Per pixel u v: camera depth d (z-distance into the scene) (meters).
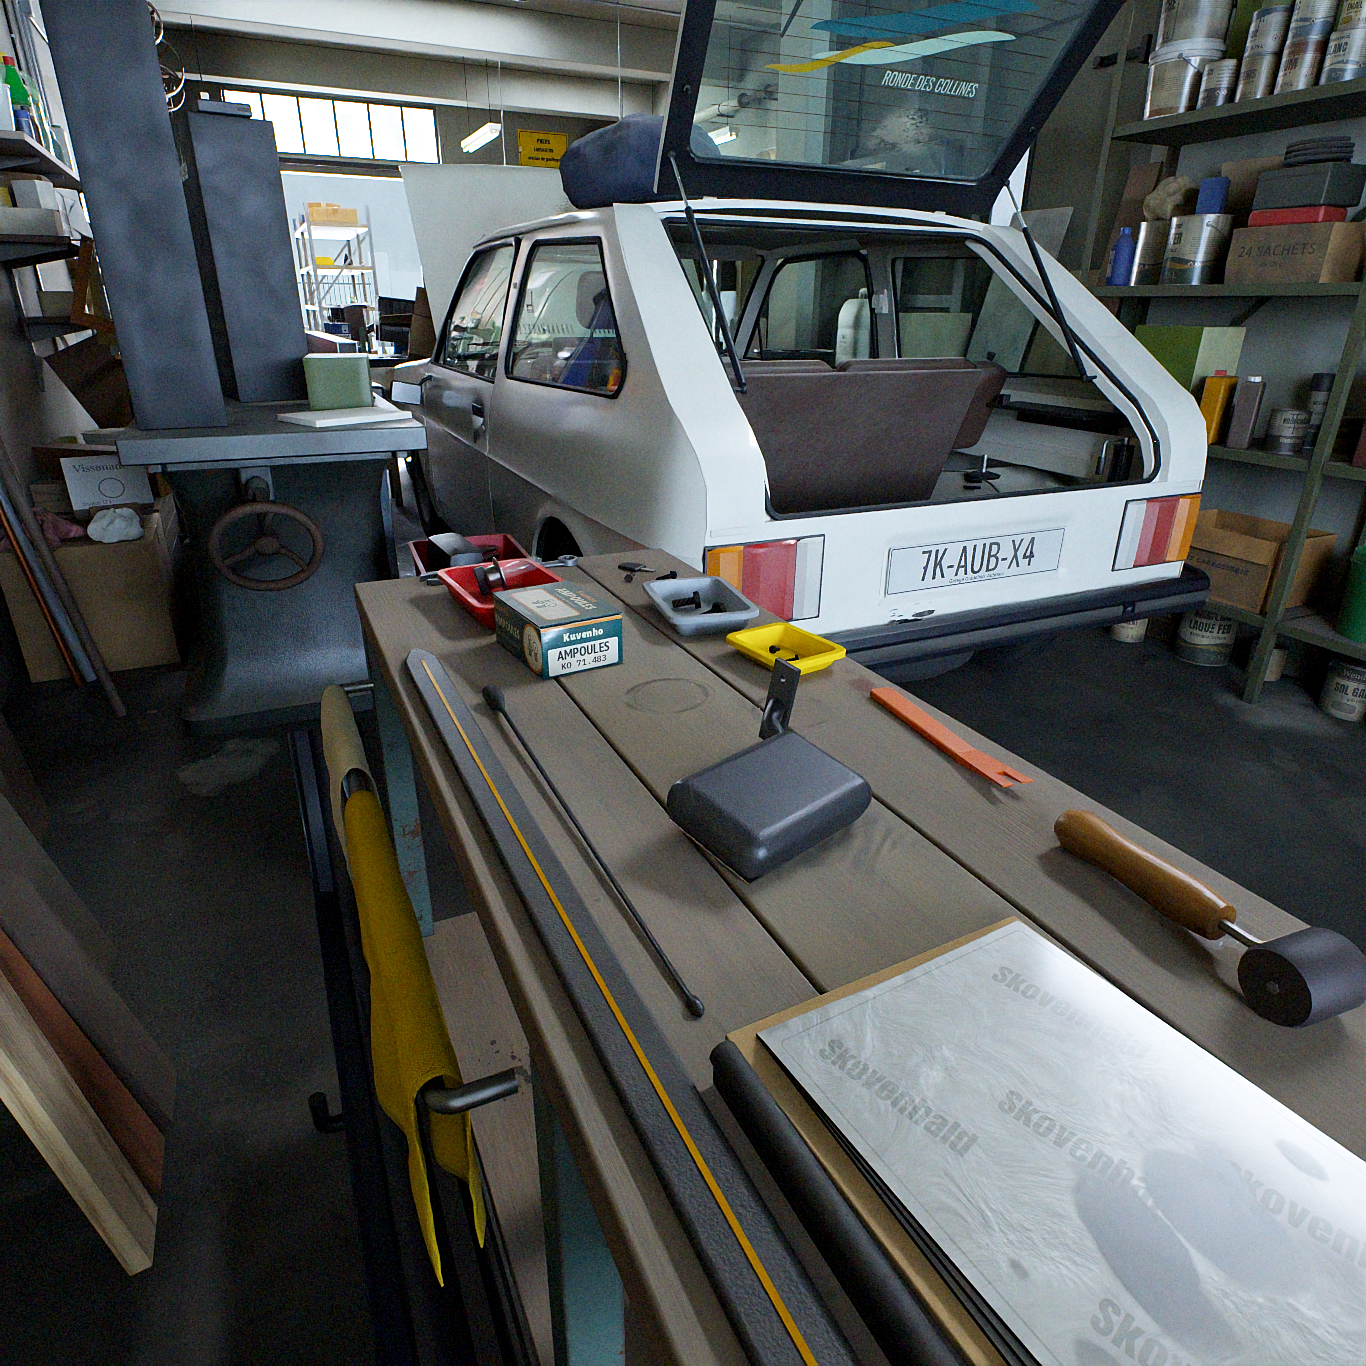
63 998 1.148
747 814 0.528
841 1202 0.316
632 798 0.615
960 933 0.485
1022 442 2.721
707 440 1.673
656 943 0.469
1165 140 2.864
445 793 0.619
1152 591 2.218
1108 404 2.430
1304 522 2.482
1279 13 2.367
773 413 2.354
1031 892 0.520
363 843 0.717
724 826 0.522
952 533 1.957
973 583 2.049
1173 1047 0.397
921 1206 0.325
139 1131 1.195
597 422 1.983
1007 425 2.770
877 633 1.887
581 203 2.499
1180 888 0.478
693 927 0.488
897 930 0.487
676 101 1.915
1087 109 3.341
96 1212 1.039
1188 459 2.198
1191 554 2.837
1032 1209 0.325
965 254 2.740
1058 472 2.753
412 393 3.591
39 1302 1.062
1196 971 0.459
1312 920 1.751
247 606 2.442
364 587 1.064
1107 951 0.473
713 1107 0.379
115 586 2.783
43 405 3.785
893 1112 0.363
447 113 11.321
